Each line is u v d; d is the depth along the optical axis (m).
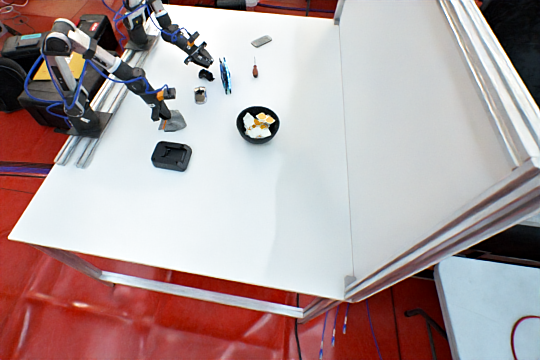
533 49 0.697
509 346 0.854
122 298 1.574
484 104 0.373
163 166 1.074
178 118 1.216
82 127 1.146
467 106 0.452
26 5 3.381
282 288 0.851
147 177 1.072
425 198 0.537
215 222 0.969
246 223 0.967
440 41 0.555
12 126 2.295
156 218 0.978
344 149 1.145
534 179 0.289
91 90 2.099
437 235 0.447
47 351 1.436
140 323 1.506
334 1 3.420
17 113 2.377
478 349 0.849
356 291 0.744
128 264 1.678
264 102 1.298
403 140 0.657
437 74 0.550
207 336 1.472
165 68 1.437
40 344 1.453
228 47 1.537
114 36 2.822
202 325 1.500
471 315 0.900
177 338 1.467
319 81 1.379
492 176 0.384
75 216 0.983
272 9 3.318
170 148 1.114
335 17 1.654
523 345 0.855
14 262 1.686
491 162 0.389
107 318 1.519
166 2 2.987
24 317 1.523
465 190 0.432
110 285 1.562
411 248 0.506
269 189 1.041
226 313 1.532
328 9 3.316
